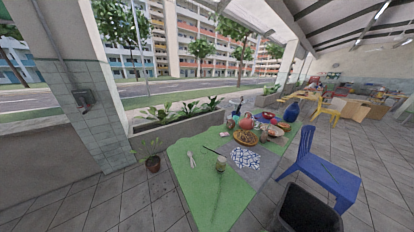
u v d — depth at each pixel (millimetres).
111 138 1130
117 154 1231
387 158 1449
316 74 8872
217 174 590
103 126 1045
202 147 813
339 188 731
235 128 1095
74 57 766
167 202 982
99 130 1034
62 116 1003
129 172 1279
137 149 1390
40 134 837
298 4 2520
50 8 621
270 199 1003
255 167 623
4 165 761
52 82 735
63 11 657
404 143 1781
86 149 1088
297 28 3334
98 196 998
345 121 2736
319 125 2514
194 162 659
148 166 1224
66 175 1048
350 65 7161
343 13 3095
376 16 2799
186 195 480
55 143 916
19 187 853
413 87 5350
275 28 3002
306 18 3152
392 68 5789
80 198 969
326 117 3006
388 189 1032
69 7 666
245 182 541
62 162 993
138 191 1068
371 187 1063
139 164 1404
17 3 545
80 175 1131
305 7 2654
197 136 955
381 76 6169
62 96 792
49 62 694
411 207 868
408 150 1600
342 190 716
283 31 3180
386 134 2088
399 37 3087
